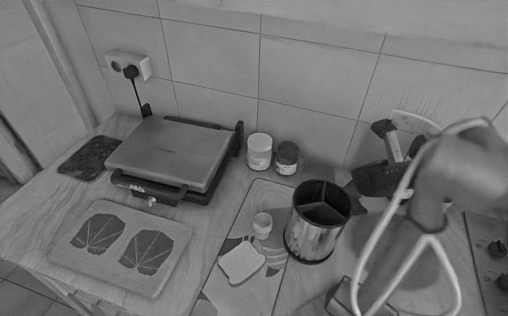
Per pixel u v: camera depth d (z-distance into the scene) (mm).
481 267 711
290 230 678
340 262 718
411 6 321
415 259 384
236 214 814
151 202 799
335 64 733
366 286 467
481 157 289
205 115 1004
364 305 480
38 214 795
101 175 904
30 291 1498
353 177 783
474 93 668
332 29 680
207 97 948
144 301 639
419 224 353
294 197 640
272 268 699
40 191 853
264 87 850
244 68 829
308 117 868
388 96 741
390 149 683
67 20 929
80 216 794
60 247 703
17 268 1583
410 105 737
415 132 782
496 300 656
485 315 640
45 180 884
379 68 703
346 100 789
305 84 799
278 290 662
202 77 901
